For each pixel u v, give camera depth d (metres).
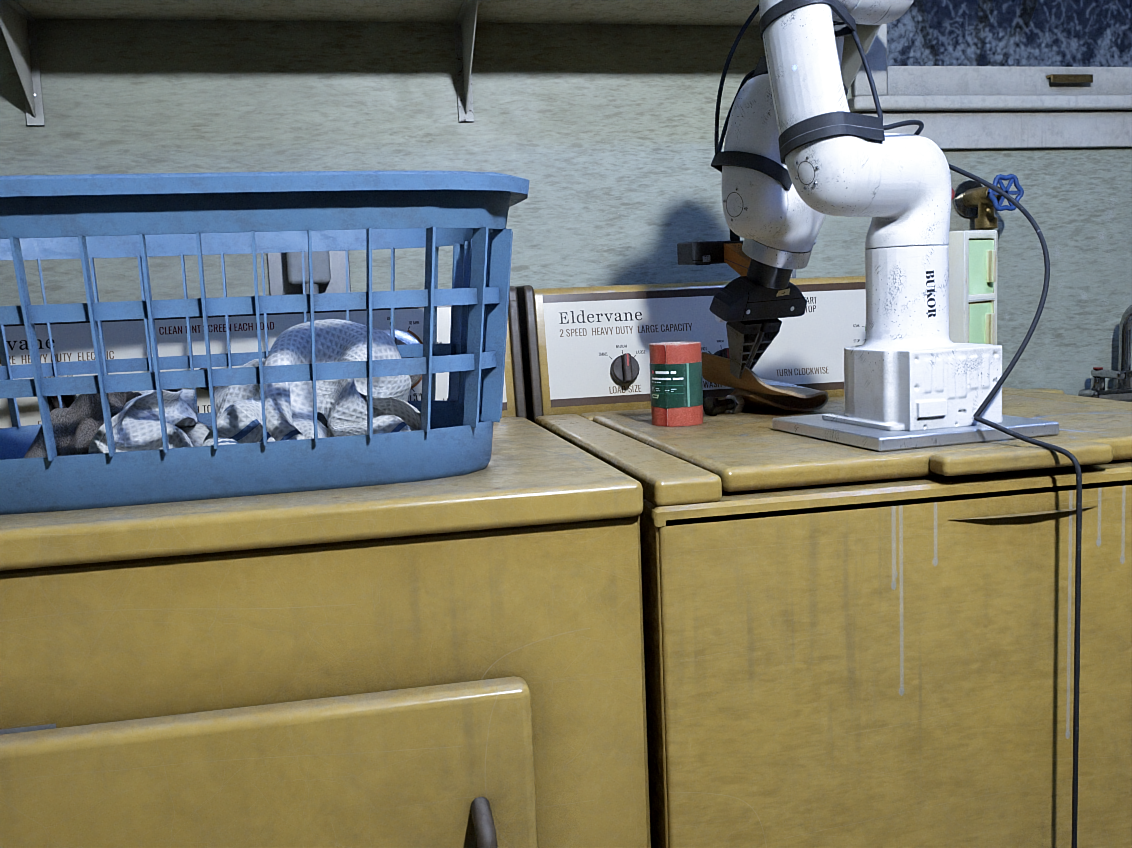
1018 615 0.990
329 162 1.580
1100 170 1.847
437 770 0.867
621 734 0.936
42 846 0.808
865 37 1.624
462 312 1.169
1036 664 0.999
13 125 1.487
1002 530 0.977
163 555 0.831
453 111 1.610
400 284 1.619
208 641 0.854
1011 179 1.700
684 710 0.930
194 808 0.829
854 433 1.027
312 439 0.910
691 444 1.092
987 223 1.741
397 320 1.411
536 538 0.902
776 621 0.939
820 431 1.083
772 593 0.936
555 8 1.539
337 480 0.923
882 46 1.726
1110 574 1.006
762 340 1.304
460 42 1.597
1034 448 0.975
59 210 0.826
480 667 0.903
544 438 1.202
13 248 0.819
